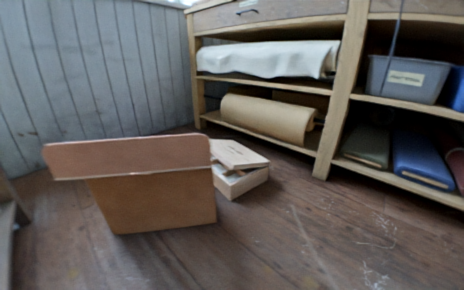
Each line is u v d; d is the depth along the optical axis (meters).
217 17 0.951
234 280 0.439
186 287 0.418
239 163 0.682
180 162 0.376
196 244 0.534
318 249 0.518
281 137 0.933
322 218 0.631
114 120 1.101
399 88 0.564
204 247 0.525
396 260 0.462
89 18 0.831
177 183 0.503
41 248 0.464
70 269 0.424
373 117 1.196
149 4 1.032
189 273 0.453
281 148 1.155
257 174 0.772
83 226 0.563
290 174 0.889
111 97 1.047
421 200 0.689
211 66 1.096
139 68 1.120
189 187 0.519
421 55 1.404
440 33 0.518
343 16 0.574
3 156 0.710
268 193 0.759
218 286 0.424
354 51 0.589
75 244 0.497
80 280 0.402
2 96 0.654
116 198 0.483
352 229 0.580
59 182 0.770
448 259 0.430
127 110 1.145
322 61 0.669
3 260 0.301
